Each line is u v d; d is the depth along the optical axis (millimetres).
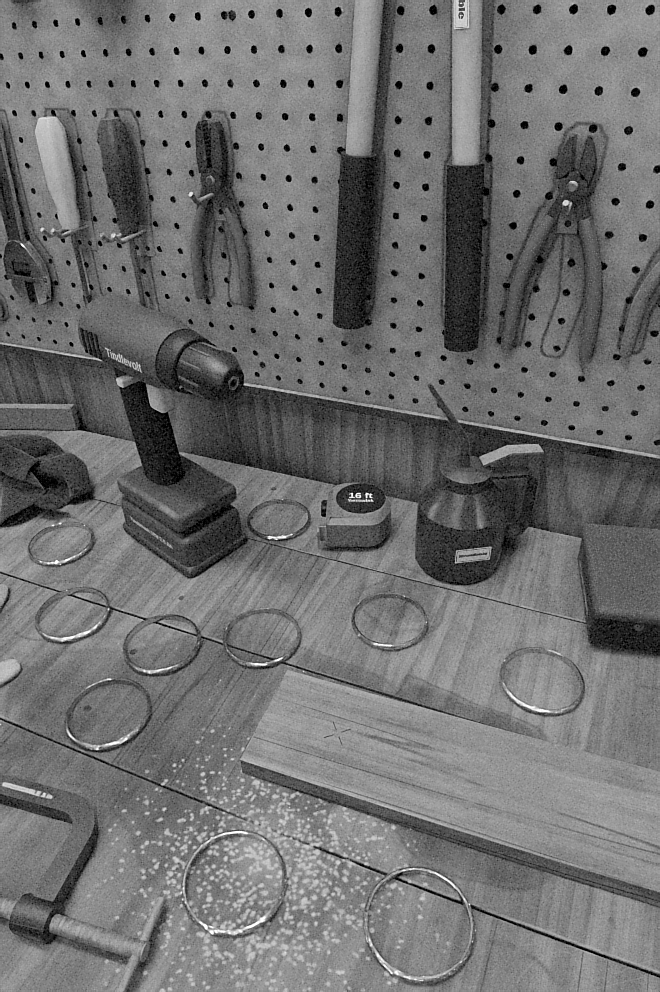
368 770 499
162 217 696
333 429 794
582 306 587
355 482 825
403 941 424
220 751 537
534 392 648
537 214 560
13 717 567
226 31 572
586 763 498
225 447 875
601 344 599
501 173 553
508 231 577
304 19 544
